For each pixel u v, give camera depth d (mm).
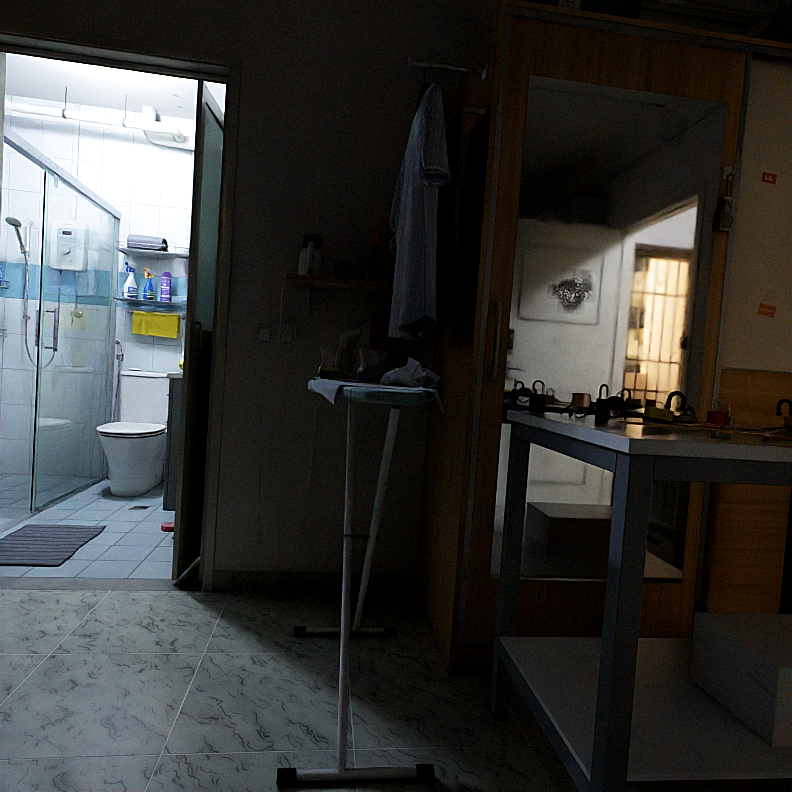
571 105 1629
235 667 1628
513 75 1603
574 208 1646
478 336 1620
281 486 2164
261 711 1431
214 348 2156
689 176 1689
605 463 967
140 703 1432
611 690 906
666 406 1190
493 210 1614
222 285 2086
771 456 911
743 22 2303
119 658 1636
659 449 885
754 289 1764
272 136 2094
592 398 1684
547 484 1679
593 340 1675
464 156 1886
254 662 1661
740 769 1002
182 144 3824
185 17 2033
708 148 1692
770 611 1830
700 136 1687
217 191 2392
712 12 2283
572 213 1646
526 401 1657
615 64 1642
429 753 1317
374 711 1463
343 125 2126
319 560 2199
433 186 1446
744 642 1162
